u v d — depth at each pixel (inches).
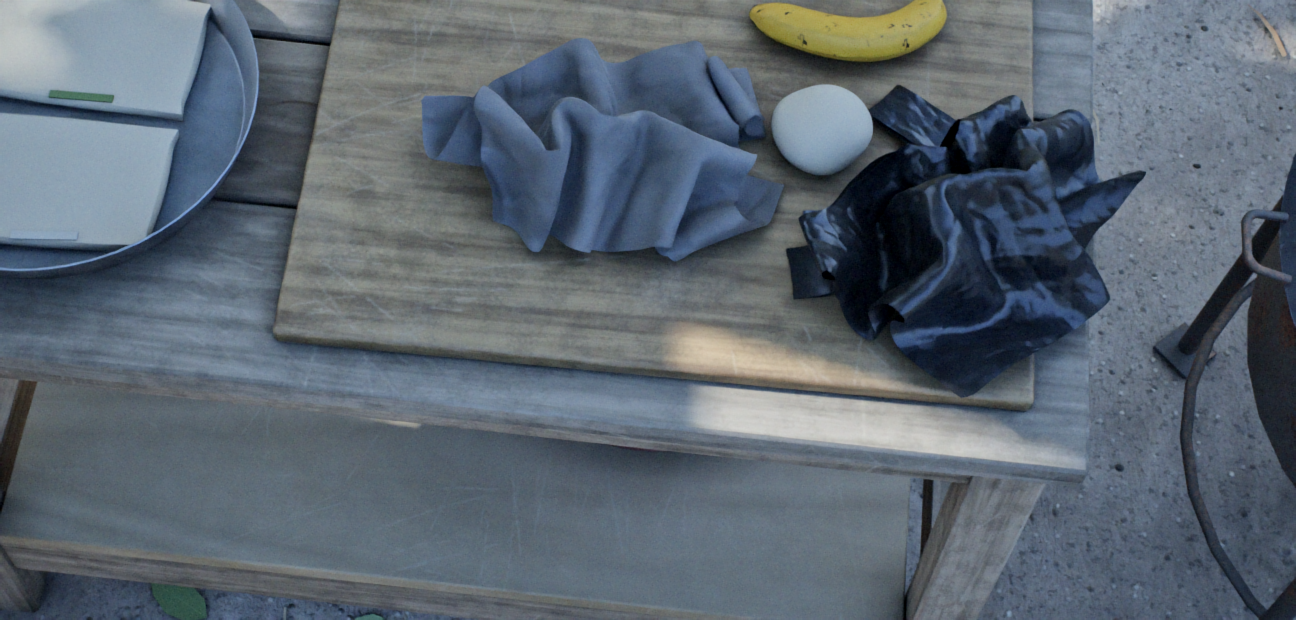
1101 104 95.20
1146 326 89.65
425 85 63.14
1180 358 88.68
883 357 59.13
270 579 75.95
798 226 61.18
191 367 58.92
